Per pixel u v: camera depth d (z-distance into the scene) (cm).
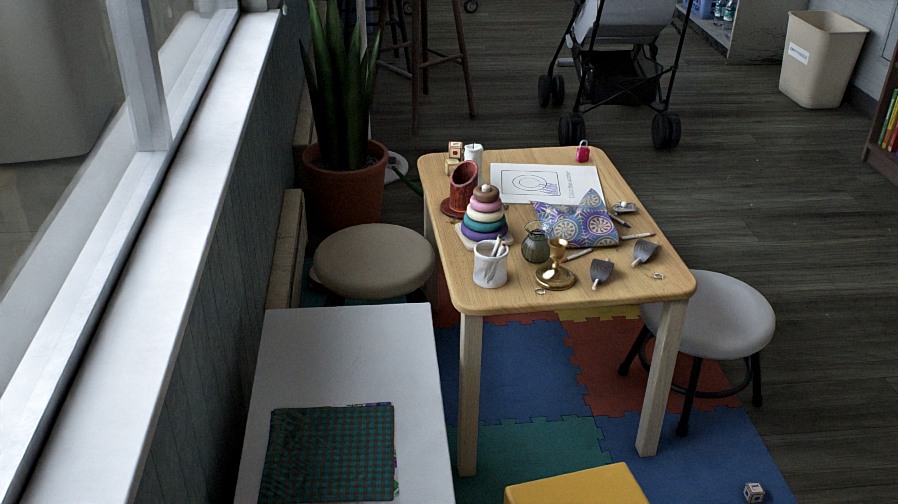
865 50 372.9
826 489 181.9
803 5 419.9
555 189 197.6
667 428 197.5
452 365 217.0
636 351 208.6
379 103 379.0
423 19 362.7
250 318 180.9
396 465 131.3
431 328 162.9
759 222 287.1
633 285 163.0
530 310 157.6
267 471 129.6
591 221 175.5
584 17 326.2
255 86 183.3
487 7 525.6
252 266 186.6
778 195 305.1
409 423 139.7
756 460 188.7
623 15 308.8
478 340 162.3
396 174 311.8
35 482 83.2
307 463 131.2
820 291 250.3
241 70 192.0
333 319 165.0
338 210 268.1
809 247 272.8
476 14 511.0
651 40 337.3
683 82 409.8
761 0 416.3
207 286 137.3
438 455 133.5
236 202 168.7
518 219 185.5
